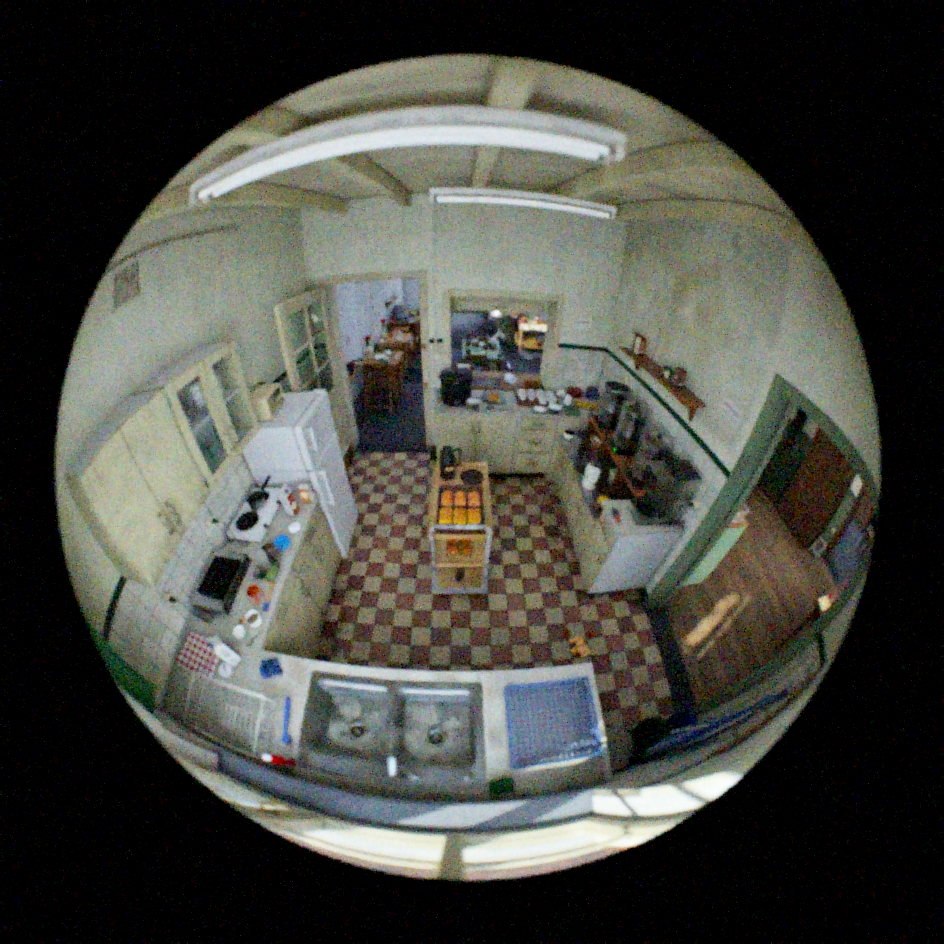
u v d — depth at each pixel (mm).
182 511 1157
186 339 1357
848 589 561
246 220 1595
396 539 3077
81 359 544
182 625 1270
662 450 2074
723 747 481
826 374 800
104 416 812
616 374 3139
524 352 7534
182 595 1330
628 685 1944
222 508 1816
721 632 2164
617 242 2590
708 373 1749
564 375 3544
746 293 1261
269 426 1953
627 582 2438
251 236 1727
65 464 513
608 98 366
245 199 1009
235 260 1635
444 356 3398
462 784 916
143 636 922
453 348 7611
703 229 1455
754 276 1151
